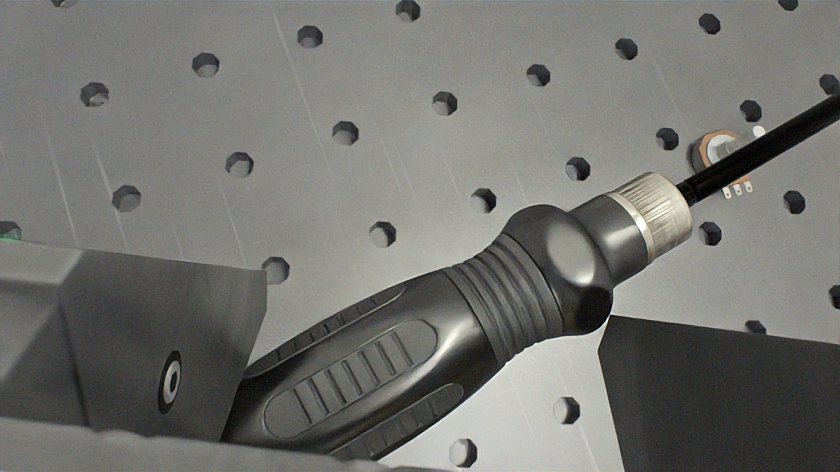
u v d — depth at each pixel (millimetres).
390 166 333
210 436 120
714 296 342
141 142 319
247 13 341
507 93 350
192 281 98
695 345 109
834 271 354
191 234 313
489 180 339
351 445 135
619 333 147
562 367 323
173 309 91
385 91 341
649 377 127
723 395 98
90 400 69
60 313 61
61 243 305
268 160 326
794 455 80
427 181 334
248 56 336
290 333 310
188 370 102
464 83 348
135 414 82
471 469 308
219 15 338
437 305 140
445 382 138
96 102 333
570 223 146
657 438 120
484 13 359
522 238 147
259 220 319
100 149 316
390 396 134
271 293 312
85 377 67
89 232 307
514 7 362
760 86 372
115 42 328
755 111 374
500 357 144
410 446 306
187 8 337
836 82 382
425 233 328
